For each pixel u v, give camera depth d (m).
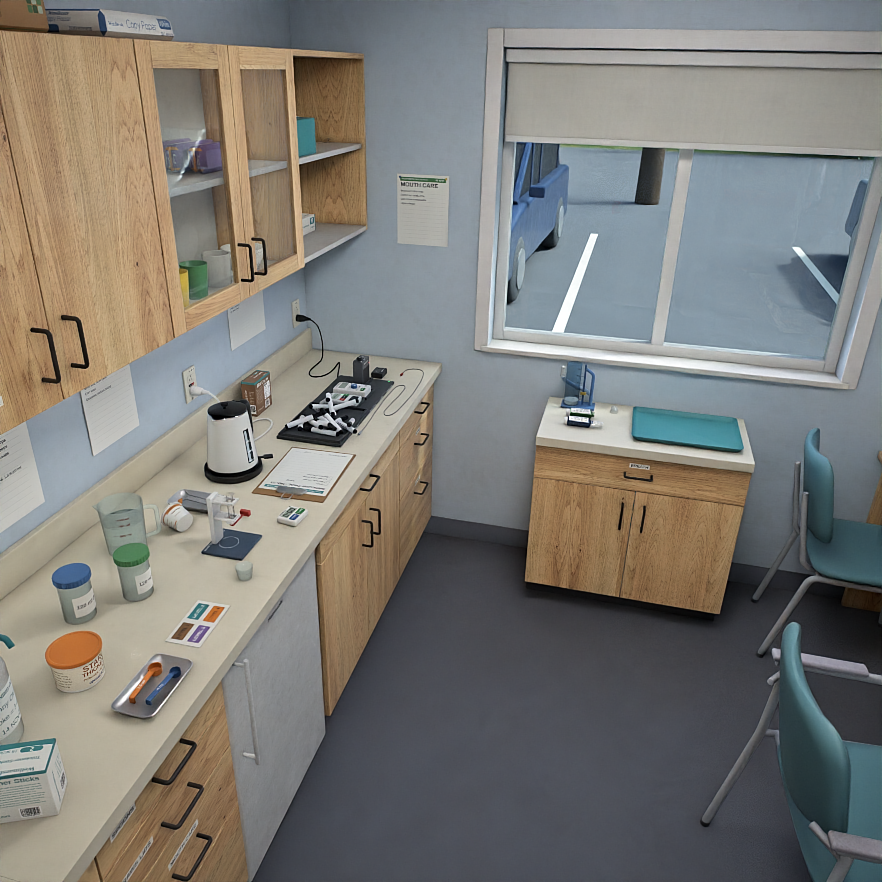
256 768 2.014
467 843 2.250
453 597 3.295
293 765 2.287
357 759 2.515
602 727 2.657
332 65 2.920
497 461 3.489
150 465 2.354
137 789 1.382
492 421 3.410
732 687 2.842
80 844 1.260
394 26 2.827
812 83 2.598
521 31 2.717
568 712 2.717
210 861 1.796
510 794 2.405
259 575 1.932
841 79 2.573
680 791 2.427
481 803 2.373
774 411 3.068
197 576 1.924
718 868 2.194
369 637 2.898
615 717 2.700
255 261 2.220
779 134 2.687
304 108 3.016
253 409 2.789
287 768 2.240
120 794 1.347
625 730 2.647
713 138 2.744
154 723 1.493
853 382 2.933
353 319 3.373
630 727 2.660
